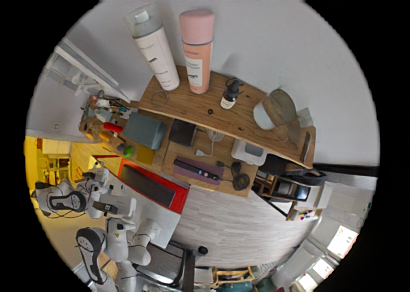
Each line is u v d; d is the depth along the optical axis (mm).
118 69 292
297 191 504
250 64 182
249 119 246
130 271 207
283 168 509
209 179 634
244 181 636
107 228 205
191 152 642
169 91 248
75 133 668
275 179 491
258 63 169
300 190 500
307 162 242
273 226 1395
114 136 684
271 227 1394
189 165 607
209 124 245
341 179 372
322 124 212
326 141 270
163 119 699
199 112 246
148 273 600
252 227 1398
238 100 247
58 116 345
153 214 659
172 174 637
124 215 264
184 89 248
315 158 523
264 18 59
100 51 152
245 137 244
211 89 248
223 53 179
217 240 1389
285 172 495
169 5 62
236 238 1390
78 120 671
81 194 237
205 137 645
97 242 125
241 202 1416
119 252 176
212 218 1407
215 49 173
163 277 600
